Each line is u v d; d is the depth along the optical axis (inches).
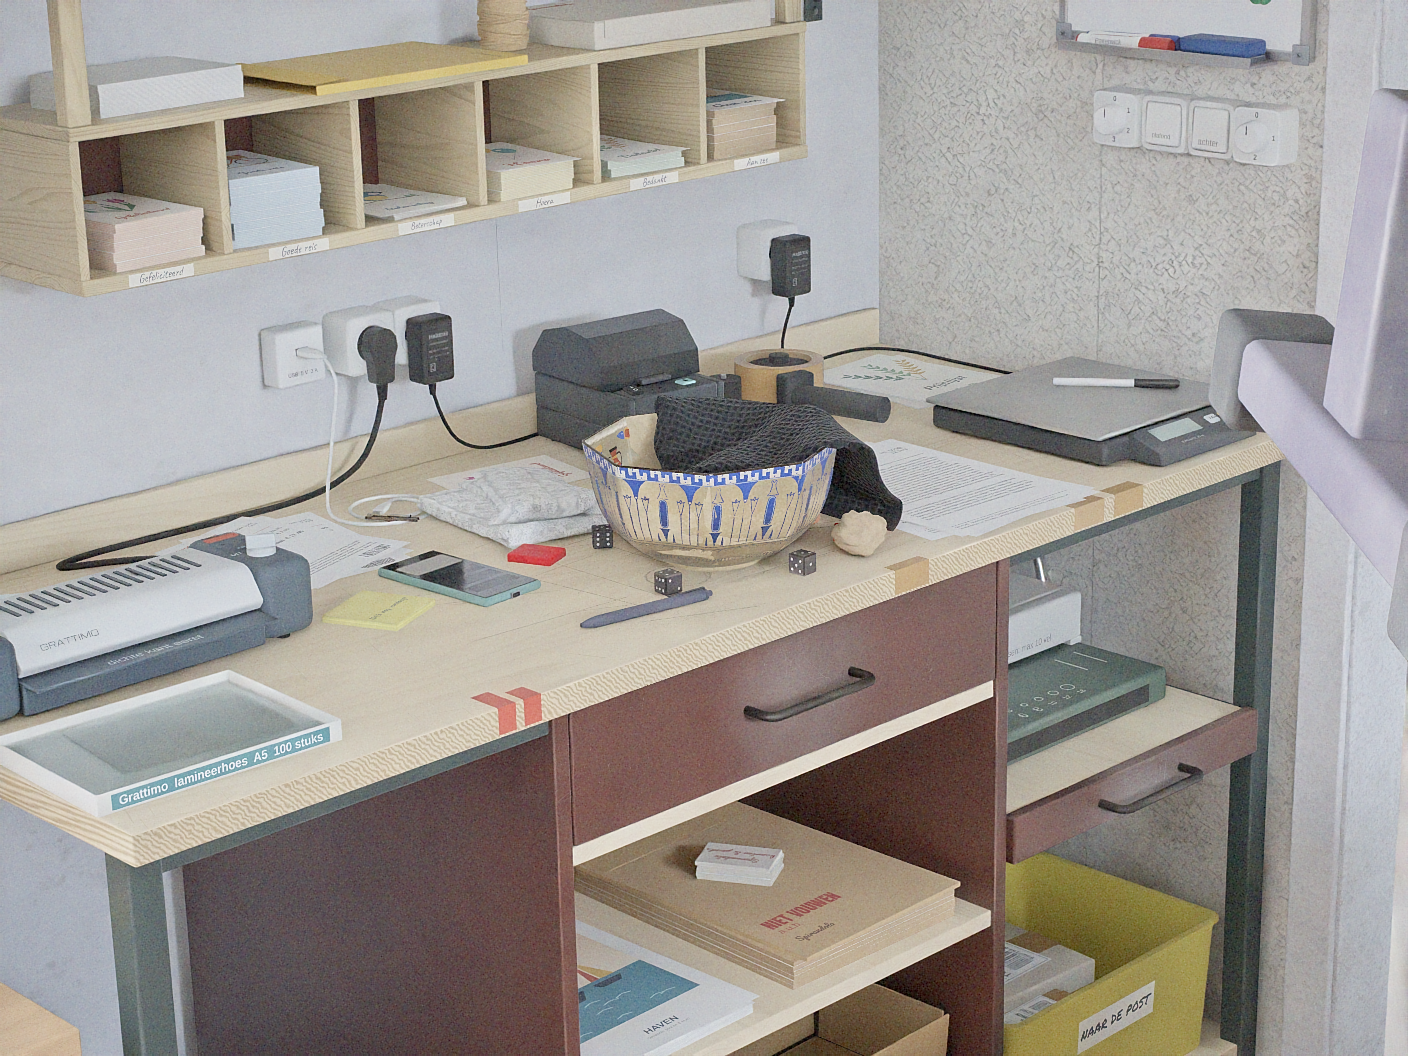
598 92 121.64
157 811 82.76
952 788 113.28
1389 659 124.33
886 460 116.95
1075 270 128.60
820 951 106.97
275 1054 111.44
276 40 109.81
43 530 105.73
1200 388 121.67
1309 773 124.75
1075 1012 120.05
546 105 115.01
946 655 107.50
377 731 88.61
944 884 112.51
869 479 106.54
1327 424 38.77
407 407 118.26
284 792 84.78
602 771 95.45
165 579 94.71
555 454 119.23
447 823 99.10
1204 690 128.65
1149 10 121.72
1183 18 120.51
